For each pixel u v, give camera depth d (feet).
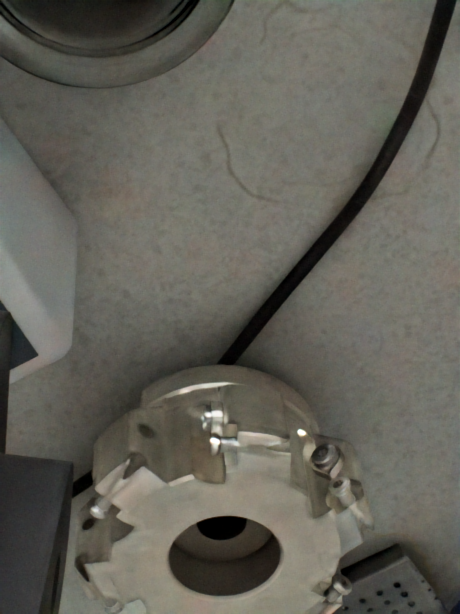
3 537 0.321
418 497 1.316
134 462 1.086
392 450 1.279
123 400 1.226
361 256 1.151
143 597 1.145
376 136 1.086
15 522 0.327
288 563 1.132
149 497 1.080
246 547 1.182
